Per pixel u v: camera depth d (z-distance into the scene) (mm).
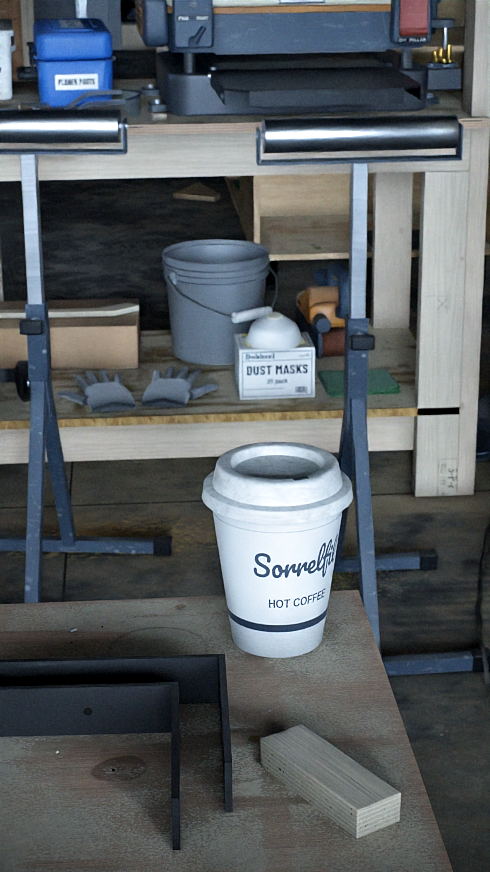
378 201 3762
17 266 5340
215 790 887
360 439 2647
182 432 3318
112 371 3553
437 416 3308
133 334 3545
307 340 3381
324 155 3104
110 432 3306
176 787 831
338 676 1010
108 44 3234
